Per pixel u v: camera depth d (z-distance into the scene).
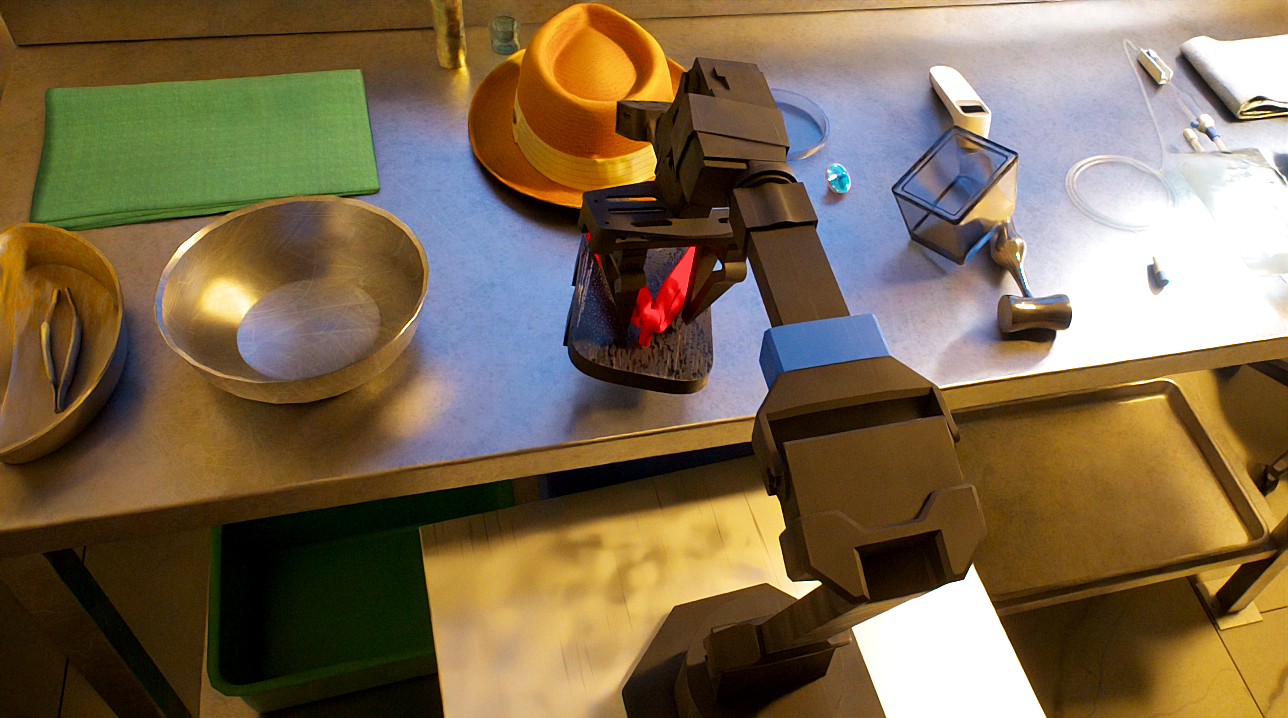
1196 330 1.112
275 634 1.454
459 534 0.972
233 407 0.900
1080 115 1.332
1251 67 1.418
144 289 0.967
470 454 0.900
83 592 0.978
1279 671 1.863
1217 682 1.834
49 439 0.833
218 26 1.199
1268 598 1.957
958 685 0.942
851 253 1.118
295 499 0.872
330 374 0.850
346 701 1.411
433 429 0.911
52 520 0.815
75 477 0.840
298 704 1.392
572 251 1.067
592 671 0.907
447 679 0.886
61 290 0.949
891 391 0.577
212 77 1.164
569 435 0.925
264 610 1.474
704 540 1.001
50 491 0.830
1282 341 1.127
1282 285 1.175
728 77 0.720
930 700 0.929
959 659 0.958
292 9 1.208
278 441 0.884
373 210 0.968
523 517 0.992
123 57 1.166
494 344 0.979
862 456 0.547
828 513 0.528
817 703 0.831
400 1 1.236
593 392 0.958
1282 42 1.474
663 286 0.867
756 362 1.006
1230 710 1.804
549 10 1.296
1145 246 1.187
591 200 0.775
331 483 0.869
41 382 0.886
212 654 1.311
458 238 1.058
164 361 0.920
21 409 0.868
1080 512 1.759
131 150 1.071
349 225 0.984
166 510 0.838
